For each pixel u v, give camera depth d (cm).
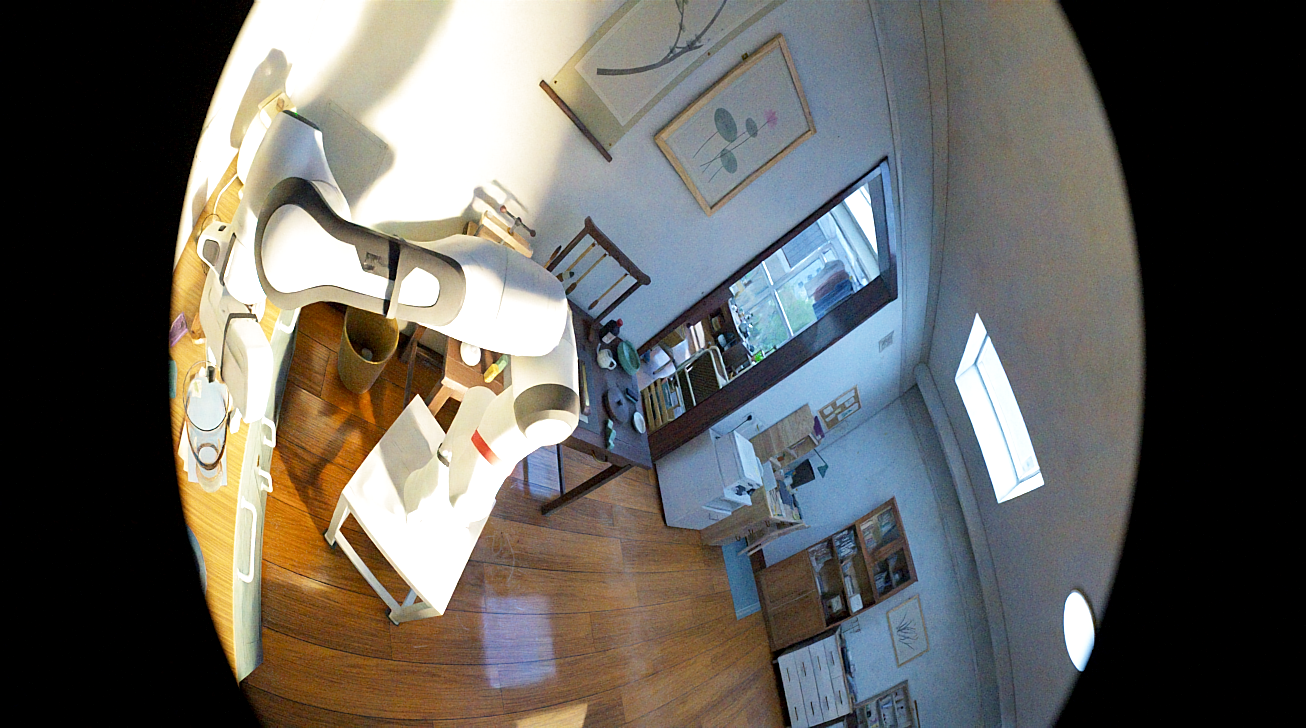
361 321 125.1
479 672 123.9
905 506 354.6
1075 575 75.2
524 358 52.0
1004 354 145.4
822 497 423.0
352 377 115.9
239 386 20.6
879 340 272.5
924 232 187.4
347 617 85.1
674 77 106.8
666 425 317.9
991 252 128.9
